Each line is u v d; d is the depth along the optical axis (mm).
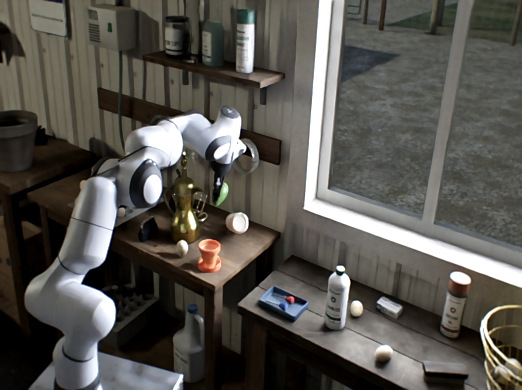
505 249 1752
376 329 1767
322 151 2047
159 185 1414
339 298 1705
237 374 2370
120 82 2355
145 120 2398
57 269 1309
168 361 2421
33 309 1318
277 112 2023
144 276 2810
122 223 2110
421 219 1899
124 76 2458
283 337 1799
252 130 2120
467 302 1803
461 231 1835
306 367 2322
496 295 1713
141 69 2376
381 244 1903
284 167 2081
